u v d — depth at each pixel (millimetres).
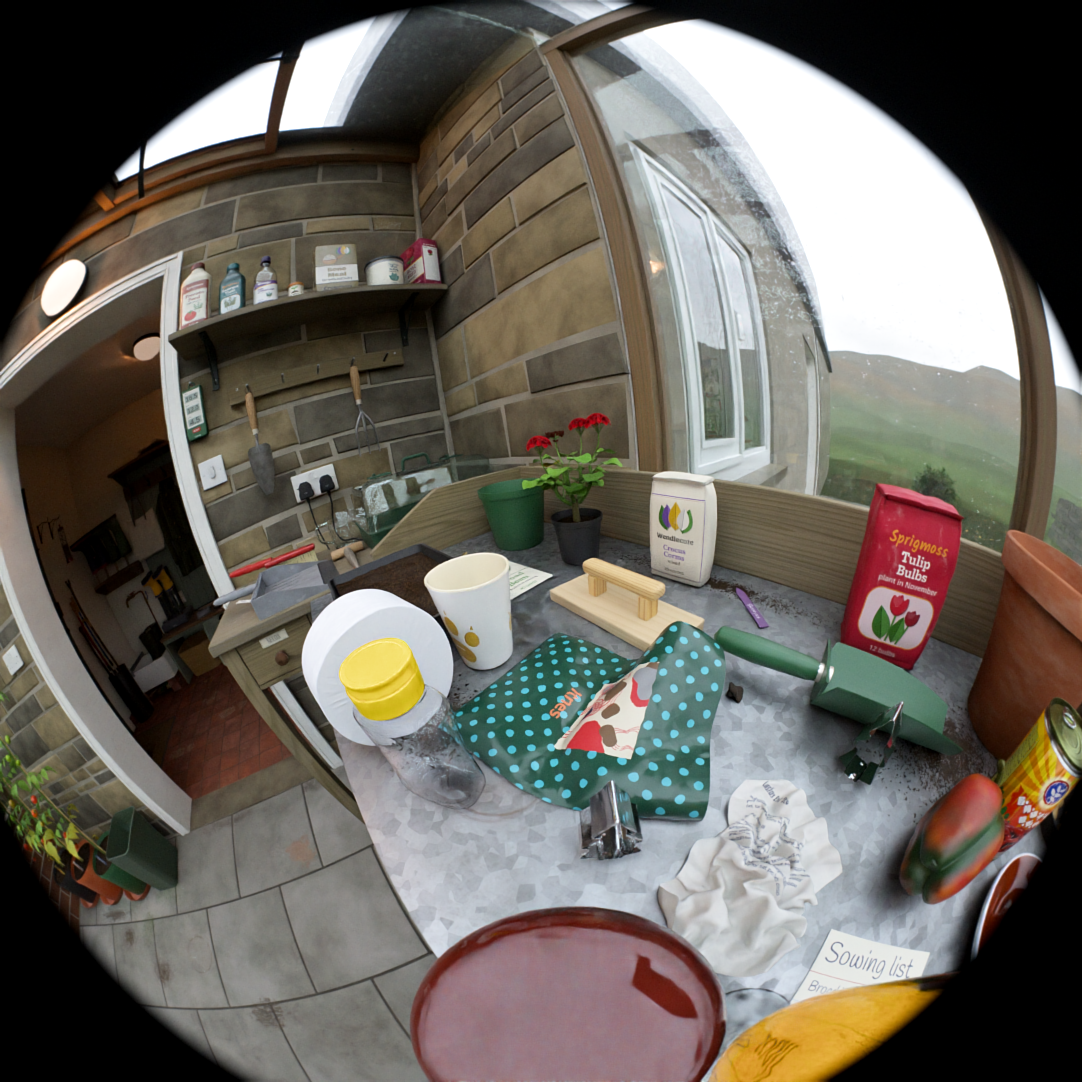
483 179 444
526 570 559
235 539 742
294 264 542
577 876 150
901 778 115
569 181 329
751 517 413
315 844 774
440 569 350
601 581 425
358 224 585
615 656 340
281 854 696
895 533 185
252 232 371
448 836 183
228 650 487
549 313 565
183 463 552
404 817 197
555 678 308
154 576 1320
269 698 591
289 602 576
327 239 557
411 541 687
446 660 293
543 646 362
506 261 562
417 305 821
